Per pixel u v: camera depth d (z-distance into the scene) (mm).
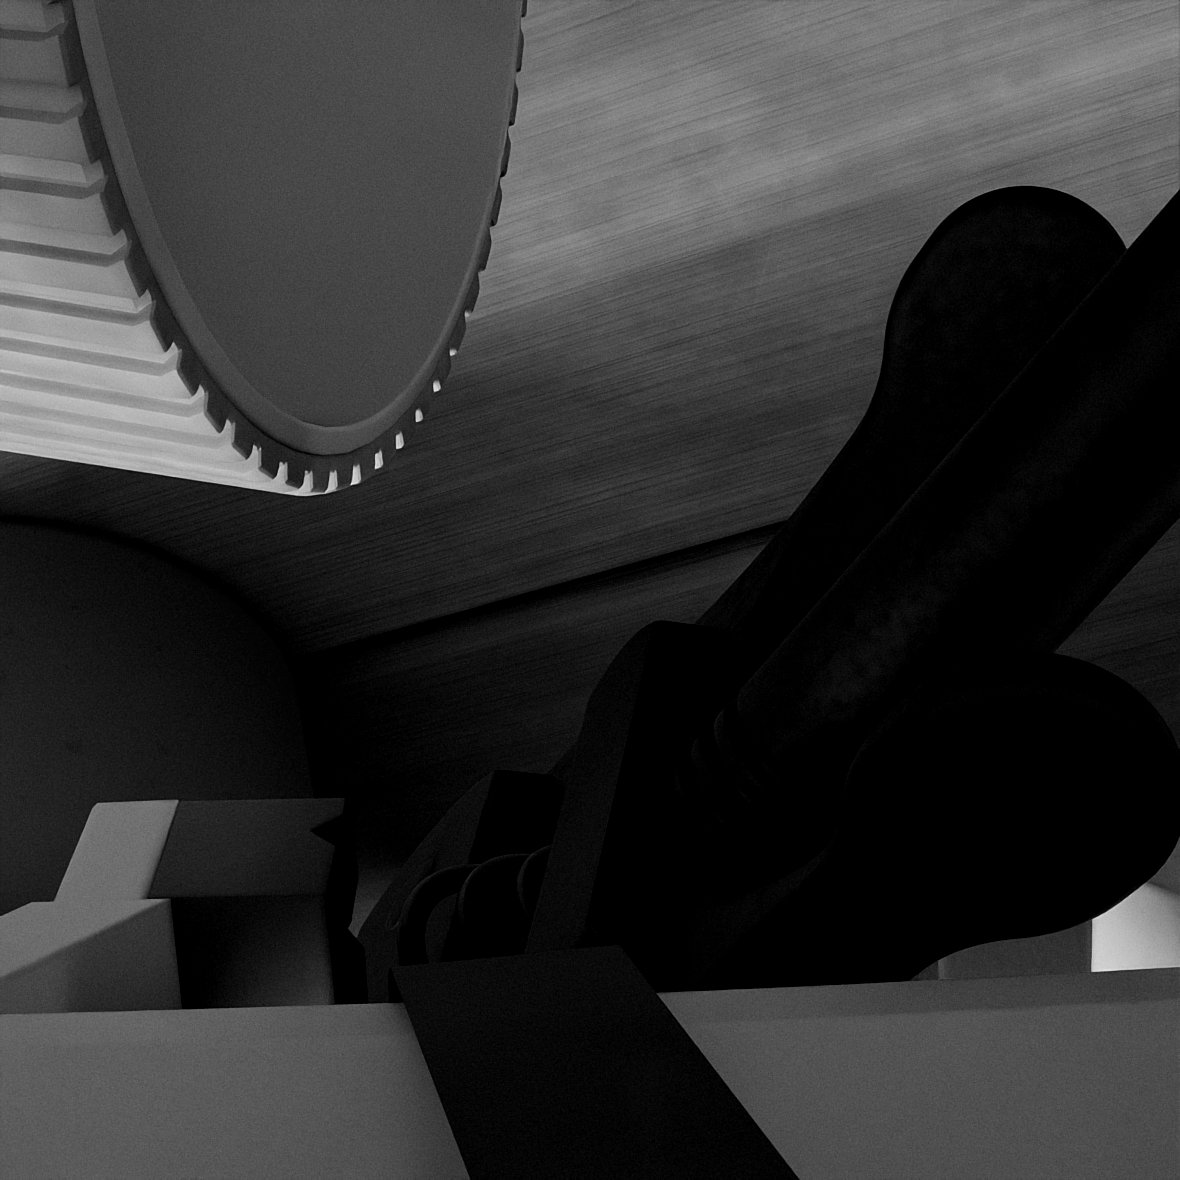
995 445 155
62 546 358
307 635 380
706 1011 123
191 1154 113
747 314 330
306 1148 113
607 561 367
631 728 174
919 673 159
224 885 161
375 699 391
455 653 383
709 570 369
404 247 239
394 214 241
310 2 251
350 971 175
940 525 157
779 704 163
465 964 128
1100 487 152
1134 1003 121
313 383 222
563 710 393
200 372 184
